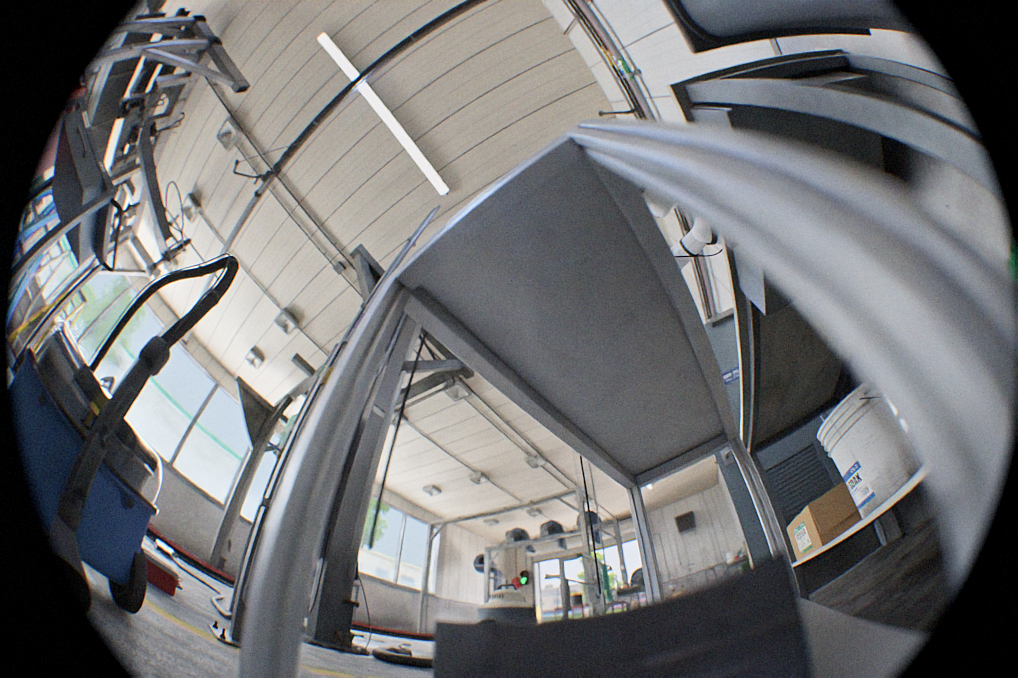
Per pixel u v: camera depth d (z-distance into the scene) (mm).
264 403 4371
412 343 3066
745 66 369
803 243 63
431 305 535
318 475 237
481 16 1895
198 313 407
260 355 4364
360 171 2838
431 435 5632
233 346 4259
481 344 610
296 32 1650
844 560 698
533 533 9235
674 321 590
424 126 2610
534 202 452
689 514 7487
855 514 471
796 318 776
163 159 2039
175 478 2792
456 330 561
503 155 2845
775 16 113
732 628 87
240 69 1716
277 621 125
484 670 142
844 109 137
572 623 143
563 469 6481
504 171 2951
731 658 75
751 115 346
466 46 2104
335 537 1438
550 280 535
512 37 2058
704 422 813
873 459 340
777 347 852
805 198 61
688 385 709
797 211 61
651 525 8280
